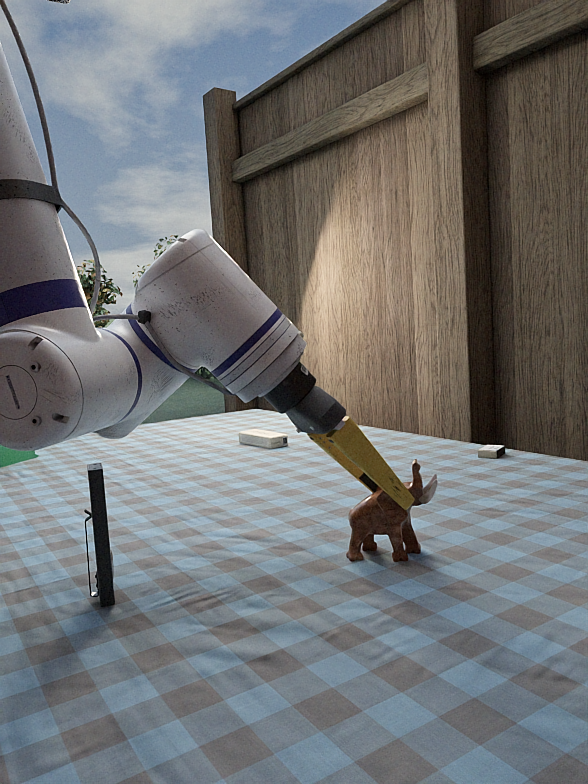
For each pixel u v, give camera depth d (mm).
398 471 1100
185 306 610
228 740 403
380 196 1678
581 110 1206
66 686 478
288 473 1135
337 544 752
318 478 1084
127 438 1642
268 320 629
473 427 1397
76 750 402
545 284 1307
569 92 1220
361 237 1753
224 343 618
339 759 379
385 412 1750
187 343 625
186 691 461
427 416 1619
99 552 611
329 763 376
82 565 733
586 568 638
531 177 1307
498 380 1428
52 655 527
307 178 1929
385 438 1420
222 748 396
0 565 750
